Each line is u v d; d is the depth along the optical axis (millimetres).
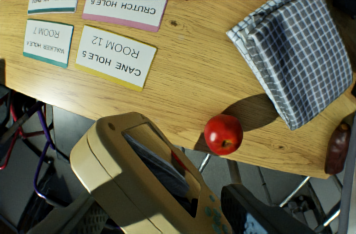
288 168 386
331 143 316
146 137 90
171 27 247
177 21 243
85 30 241
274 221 52
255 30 182
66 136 641
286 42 195
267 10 199
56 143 661
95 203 69
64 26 234
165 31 250
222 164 1457
